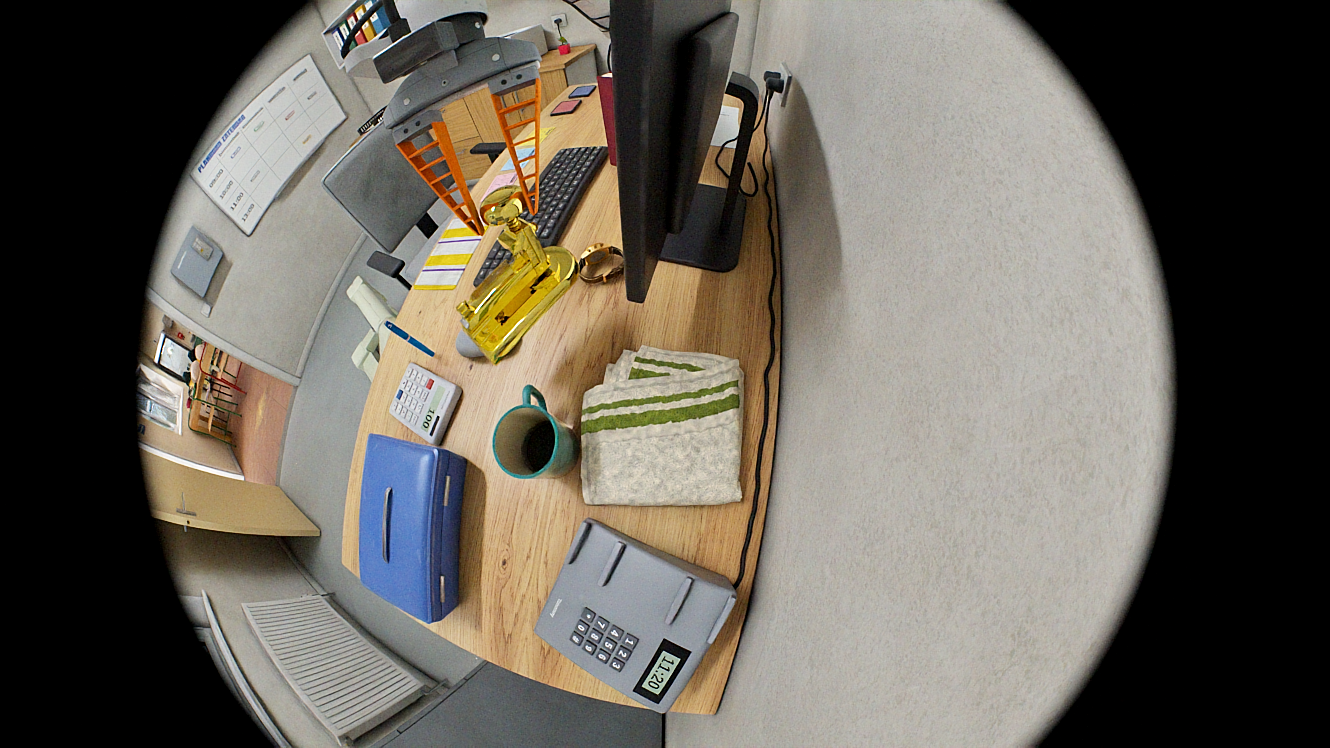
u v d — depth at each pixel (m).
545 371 0.434
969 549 0.077
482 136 1.258
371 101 0.974
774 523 0.341
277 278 0.910
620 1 0.063
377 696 0.432
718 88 0.249
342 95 0.695
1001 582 0.052
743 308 0.456
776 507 0.348
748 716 0.204
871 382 0.197
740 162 0.345
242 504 0.519
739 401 0.381
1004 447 0.073
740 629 0.322
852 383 0.226
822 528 0.226
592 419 0.388
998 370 0.081
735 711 0.237
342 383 1.259
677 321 0.452
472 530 0.367
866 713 0.082
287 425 1.187
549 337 0.450
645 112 0.128
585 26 0.869
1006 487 0.067
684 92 0.163
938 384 0.124
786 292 0.448
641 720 0.553
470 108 1.050
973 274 0.095
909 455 0.141
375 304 0.928
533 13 0.734
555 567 0.353
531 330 0.455
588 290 0.473
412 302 0.490
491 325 0.297
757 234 0.504
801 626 0.200
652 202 0.219
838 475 0.223
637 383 0.392
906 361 0.157
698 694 0.291
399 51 0.052
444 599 0.288
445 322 0.469
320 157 0.862
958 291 0.108
